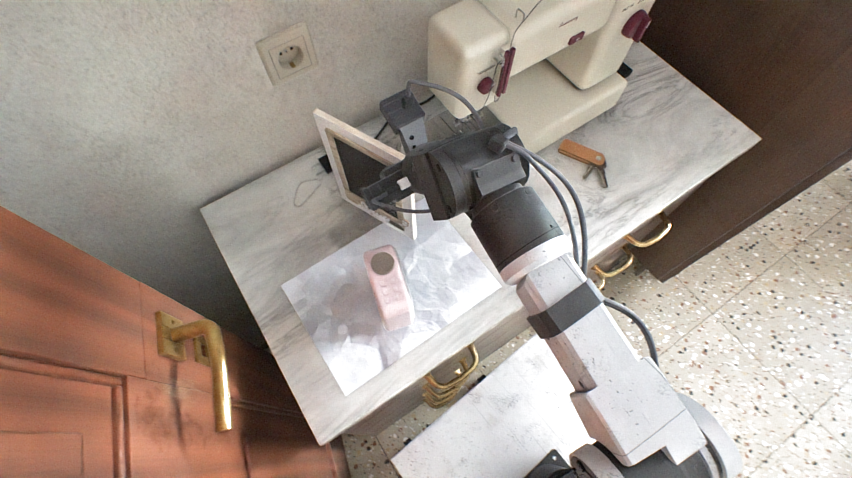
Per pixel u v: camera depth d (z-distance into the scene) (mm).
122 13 489
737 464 284
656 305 1549
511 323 952
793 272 1593
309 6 613
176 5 515
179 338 499
